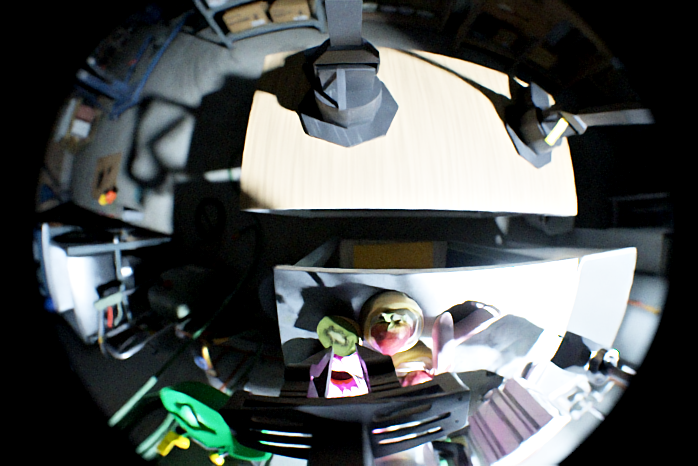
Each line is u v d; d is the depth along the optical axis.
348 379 0.233
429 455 0.119
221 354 0.664
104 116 1.070
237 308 1.118
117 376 0.270
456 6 0.824
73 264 0.287
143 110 1.080
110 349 0.266
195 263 0.998
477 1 0.526
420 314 0.204
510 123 0.367
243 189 0.379
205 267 0.990
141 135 1.087
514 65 0.977
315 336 0.241
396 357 0.213
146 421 0.187
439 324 0.190
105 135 1.078
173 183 1.099
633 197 0.715
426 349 0.214
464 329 0.213
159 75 1.070
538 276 0.240
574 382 0.250
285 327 0.240
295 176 0.379
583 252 0.310
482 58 1.080
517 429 0.115
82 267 0.335
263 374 0.664
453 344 0.197
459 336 0.208
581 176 1.101
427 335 0.241
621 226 0.964
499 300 0.240
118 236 0.831
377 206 0.381
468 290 0.240
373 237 1.109
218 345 0.751
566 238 0.976
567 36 0.549
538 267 0.240
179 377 0.462
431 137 0.377
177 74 1.074
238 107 1.090
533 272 0.240
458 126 0.377
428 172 0.379
